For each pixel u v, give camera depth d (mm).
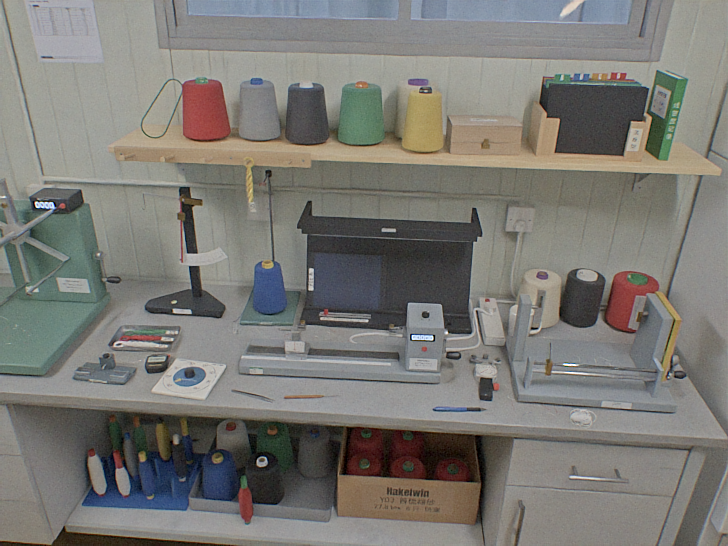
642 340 1642
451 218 1985
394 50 1759
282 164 1648
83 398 1583
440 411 1551
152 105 1711
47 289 1909
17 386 1616
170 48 1806
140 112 1906
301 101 1654
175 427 2399
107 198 2051
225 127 1742
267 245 2085
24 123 1953
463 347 1813
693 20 1664
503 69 1761
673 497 1625
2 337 1743
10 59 1846
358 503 1989
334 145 1724
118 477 2014
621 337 1876
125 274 2183
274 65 1808
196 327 1890
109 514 2018
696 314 1808
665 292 2045
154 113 1904
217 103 1701
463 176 1917
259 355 1698
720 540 1725
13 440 1718
